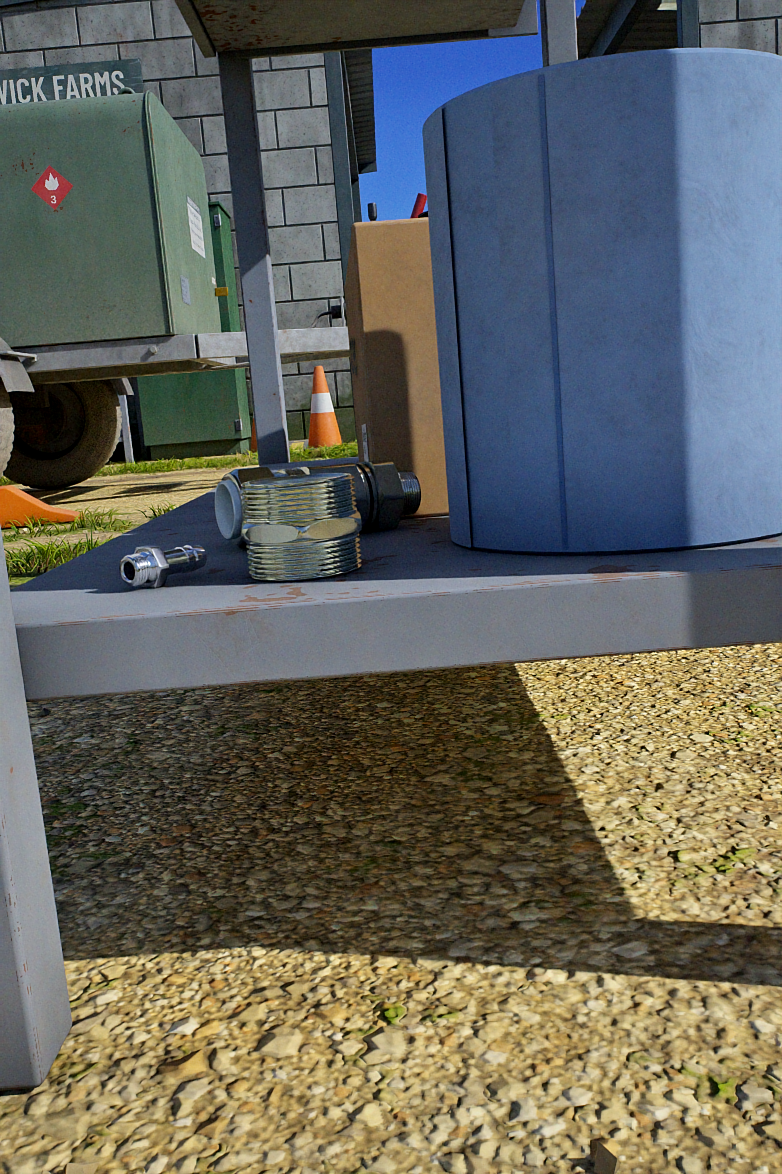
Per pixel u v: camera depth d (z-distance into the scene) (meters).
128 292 3.052
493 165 0.428
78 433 4.207
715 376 0.421
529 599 0.387
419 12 1.266
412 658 0.391
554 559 0.436
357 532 0.447
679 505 0.427
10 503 2.619
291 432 6.793
